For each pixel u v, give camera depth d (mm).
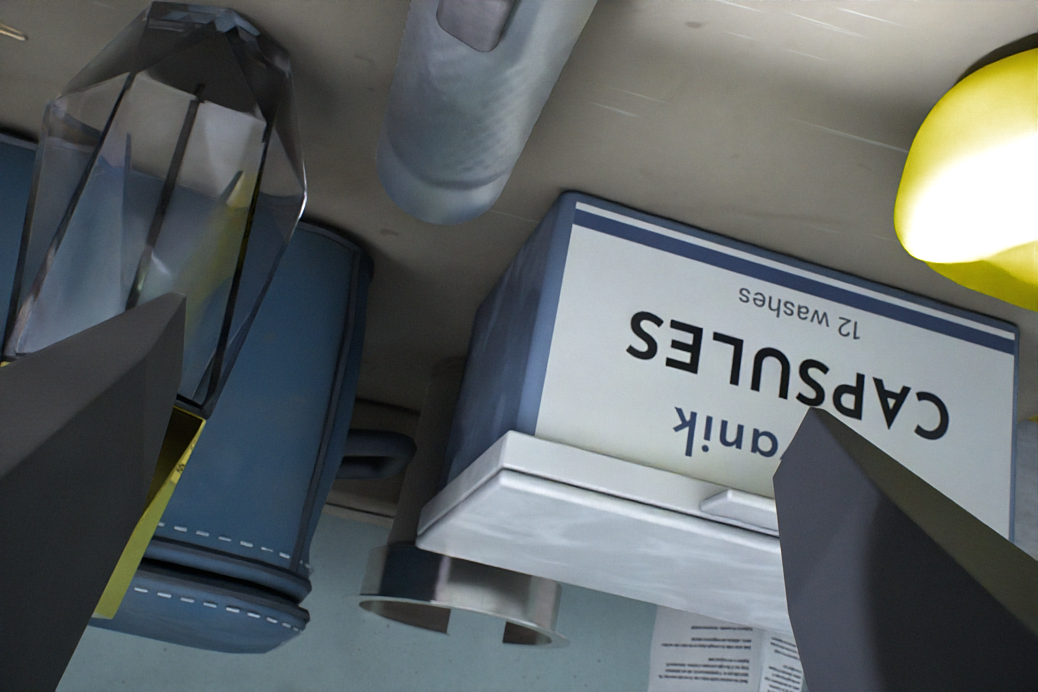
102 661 452
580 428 272
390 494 478
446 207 249
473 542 328
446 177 234
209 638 337
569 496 264
